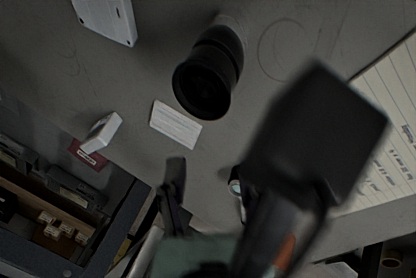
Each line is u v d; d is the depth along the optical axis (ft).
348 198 0.234
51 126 3.177
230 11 1.207
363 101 0.223
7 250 2.258
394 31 1.142
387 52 1.184
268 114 0.259
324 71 0.214
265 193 0.277
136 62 1.540
